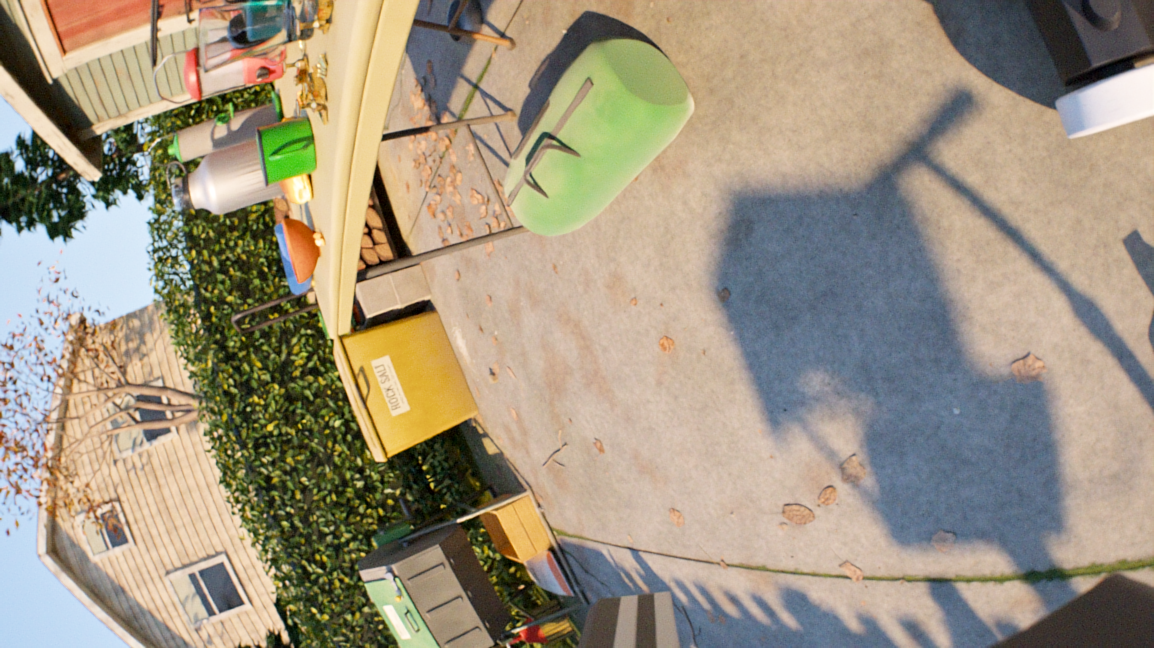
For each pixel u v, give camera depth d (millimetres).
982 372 621
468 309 2314
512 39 1359
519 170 1119
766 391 1042
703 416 1236
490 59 1506
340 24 357
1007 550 605
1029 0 290
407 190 2543
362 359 2426
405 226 2758
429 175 2196
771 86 795
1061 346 491
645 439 1477
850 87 673
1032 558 557
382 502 2862
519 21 1315
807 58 714
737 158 917
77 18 1372
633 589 1880
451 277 2372
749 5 756
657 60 896
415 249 2720
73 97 1798
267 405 2645
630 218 1231
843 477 915
